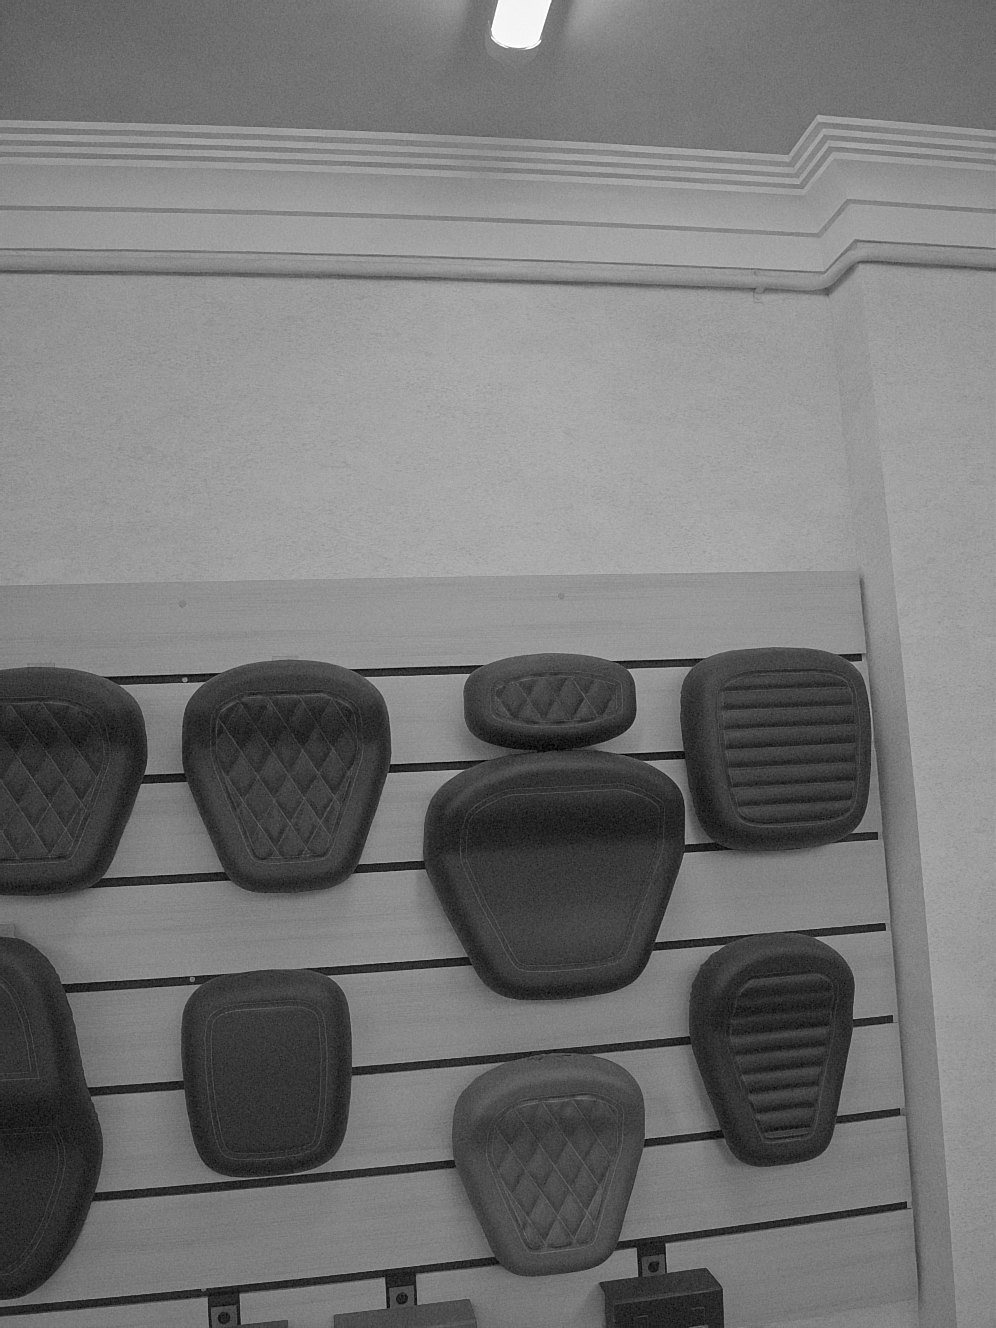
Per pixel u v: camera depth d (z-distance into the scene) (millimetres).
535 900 1710
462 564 1876
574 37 1640
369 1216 1690
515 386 1934
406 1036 1736
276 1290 1654
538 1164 1665
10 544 1756
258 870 1648
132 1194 1654
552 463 1926
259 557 1820
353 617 1809
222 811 1654
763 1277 1778
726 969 1718
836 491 2011
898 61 1723
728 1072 1732
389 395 1893
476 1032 1754
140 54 1617
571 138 1897
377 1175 1706
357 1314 1653
